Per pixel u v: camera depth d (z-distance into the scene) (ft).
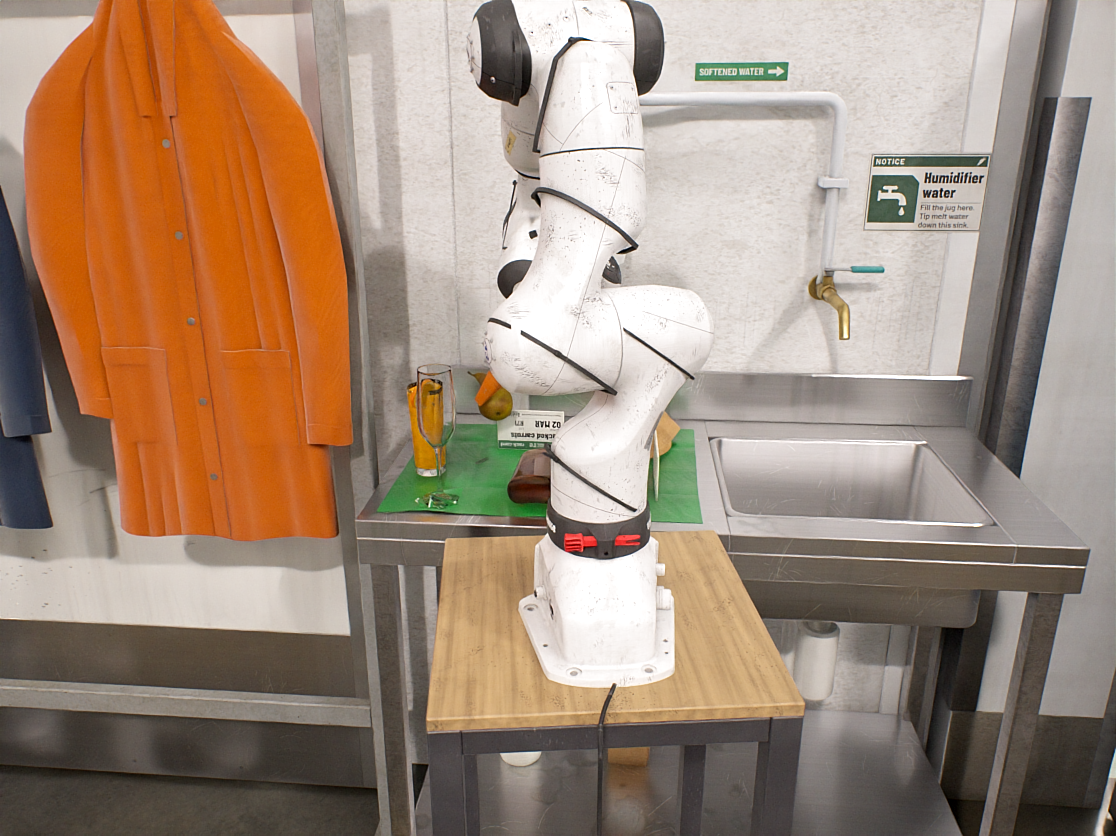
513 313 2.883
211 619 6.203
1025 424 5.517
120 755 6.679
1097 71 4.846
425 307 5.637
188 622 6.229
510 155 3.688
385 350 5.758
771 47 4.954
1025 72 4.874
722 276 5.400
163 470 4.968
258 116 4.220
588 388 3.018
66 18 4.948
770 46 4.953
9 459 5.051
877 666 6.198
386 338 5.730
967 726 6.280
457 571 3.731
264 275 4.528
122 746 6.648
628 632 3.020
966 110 4.981
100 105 4.317
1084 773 6.320
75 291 4.615
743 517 4.338
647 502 3.304
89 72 4.264
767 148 5.132
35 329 4.834
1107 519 5.688
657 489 4.483
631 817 5.301
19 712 6.630
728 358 5.566
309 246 4.409
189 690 5.822
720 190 5.234
